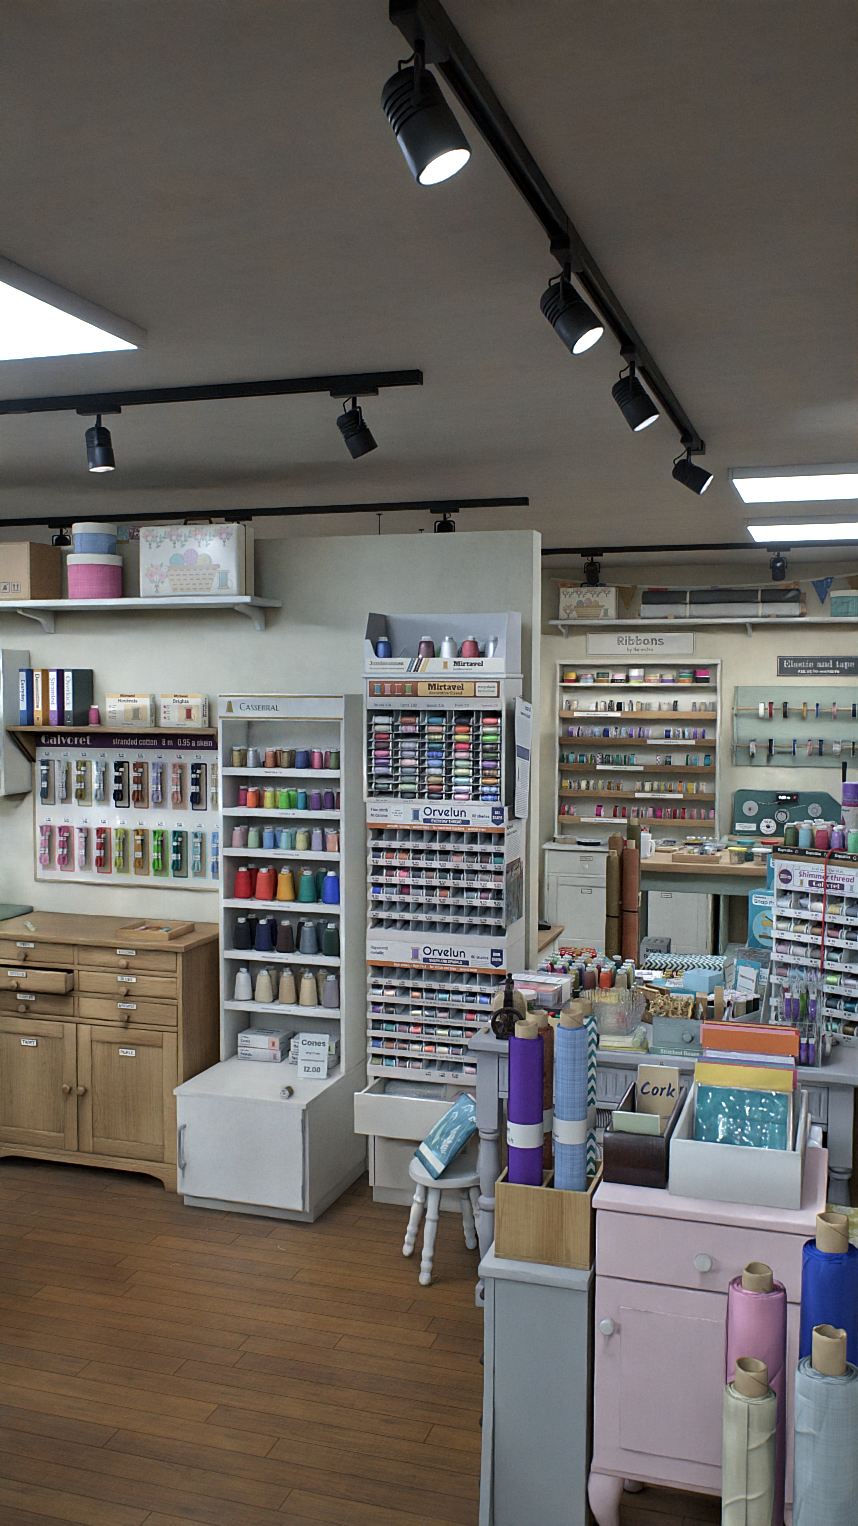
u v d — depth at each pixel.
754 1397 1.429
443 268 2.409
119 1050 4.467
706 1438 2.356
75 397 3.468
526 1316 2.470
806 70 1.631
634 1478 2.419
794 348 2.965
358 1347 3.396
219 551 4.440
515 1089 2.507
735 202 2.076
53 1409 3.099
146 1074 4.442
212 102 1.727
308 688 4.605
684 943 7.928
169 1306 3.617
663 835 8.352
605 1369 2.410
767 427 3.864
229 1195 4.204
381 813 4.213
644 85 1.674
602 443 4.127
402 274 2.445
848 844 3.510
